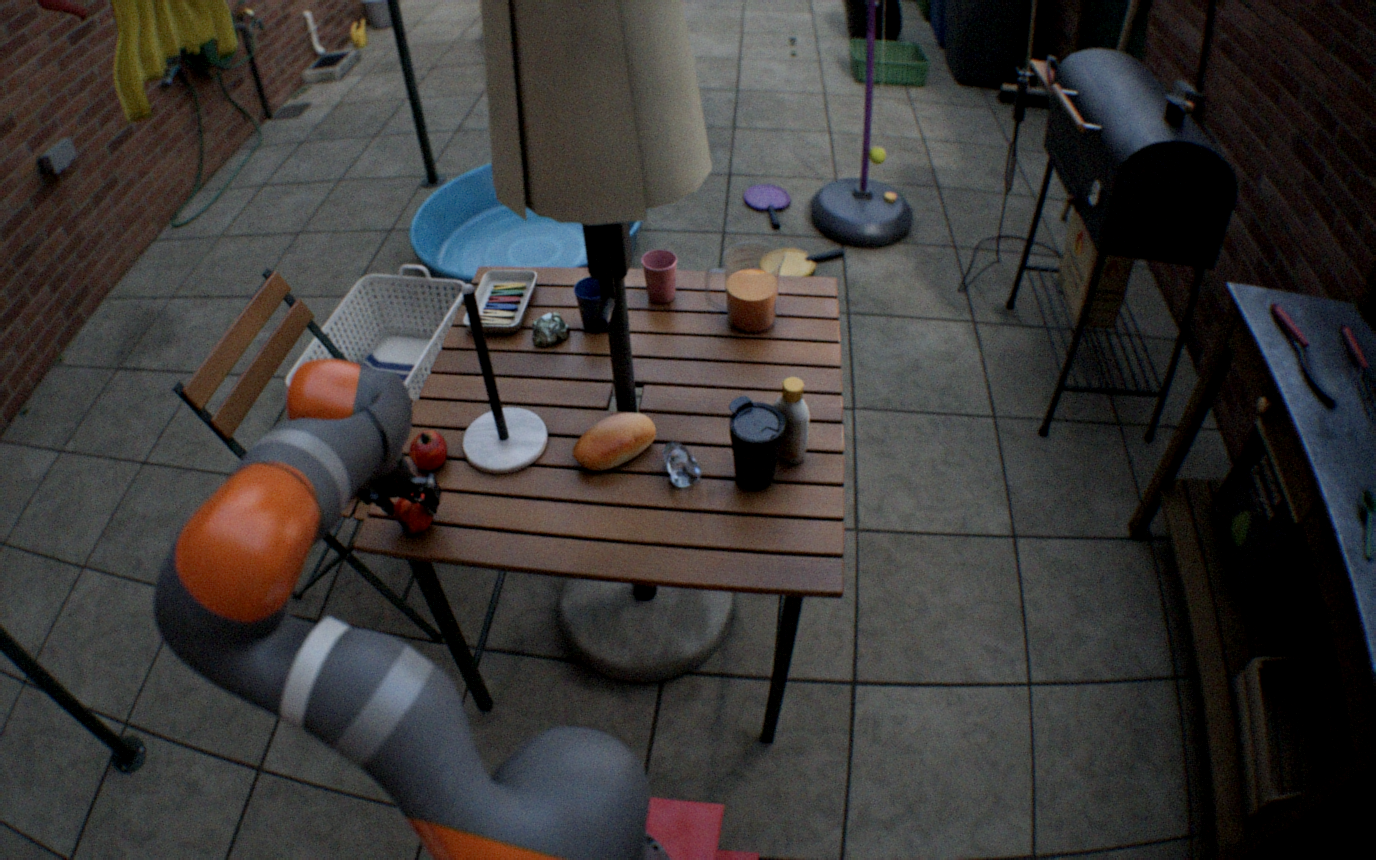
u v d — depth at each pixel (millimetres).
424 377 2546
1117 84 1820
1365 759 722
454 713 777
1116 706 1648
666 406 1557
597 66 1007
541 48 1003
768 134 3778
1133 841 1385
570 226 3355
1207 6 2000
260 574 733
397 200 3711
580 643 1976
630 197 1123
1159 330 2554
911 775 1657
